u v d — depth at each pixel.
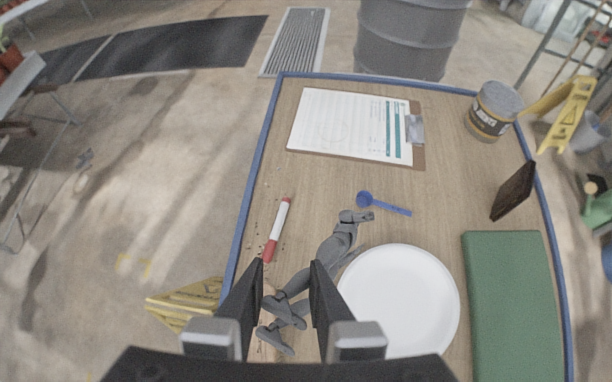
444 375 0.050
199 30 2.439
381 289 0.432
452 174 0.541
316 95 0.669
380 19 1.195
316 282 0.116
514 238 0.430
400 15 1.107
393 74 1.417
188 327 0.066
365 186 0.536
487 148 0.574
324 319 0.093
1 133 1.045
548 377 0.295
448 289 0.406
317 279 0.119
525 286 0.383
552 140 1.417
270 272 0.459
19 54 1.081
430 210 0.503
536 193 0.506
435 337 0.376
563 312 0.364
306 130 0.610
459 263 0.446
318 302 0.113
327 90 0.678
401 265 0.449
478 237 0.438
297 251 0.476
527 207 0.490
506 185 0.473
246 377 0.051
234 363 0.056
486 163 0.552
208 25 2.481
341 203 0.520
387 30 1.215
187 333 0.064
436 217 0.494
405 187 0.531
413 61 1.302
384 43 1.288
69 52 2.669
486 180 0.530
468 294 0.409
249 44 2.203
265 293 0.389
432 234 0.478
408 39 1.196
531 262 0.403
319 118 0.628
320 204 0.521
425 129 0.607
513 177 0.455
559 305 0.378
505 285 0.389
